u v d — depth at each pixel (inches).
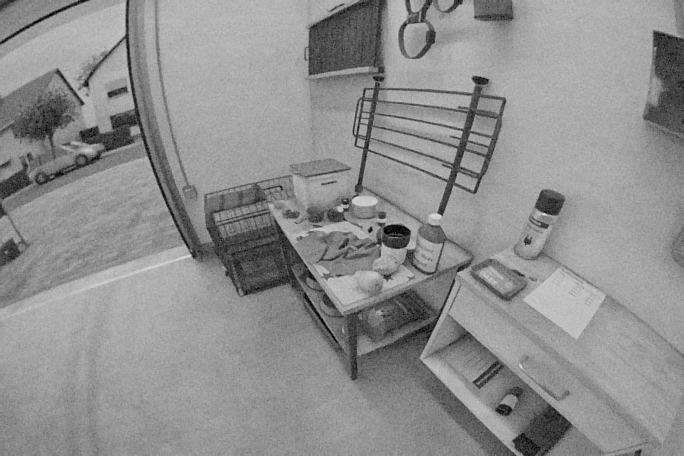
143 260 68.98
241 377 40.41
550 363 14.82
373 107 36.72
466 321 22.62
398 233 31.18
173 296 56.85
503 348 19.09
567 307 17.16
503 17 13.89
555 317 16.44
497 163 25.18
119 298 53.95
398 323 41.28
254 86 51.01
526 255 22.56
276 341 48.17
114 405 28.84
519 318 16.79
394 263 28.60
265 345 47.15
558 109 16.65
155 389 34.74
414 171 37.88
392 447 30.20
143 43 30.00
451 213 34.50
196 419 31.47
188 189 56.56
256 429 31.86
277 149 64.81
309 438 31.41
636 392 9.26
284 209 41.69
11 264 59.24
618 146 13.46
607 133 13.82
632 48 7.73
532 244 21.58
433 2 18.26
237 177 63.93
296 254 71.57
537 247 21.58
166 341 45.04
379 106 38.38
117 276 61.51
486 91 22.02
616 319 15.28
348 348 31.97
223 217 68.64
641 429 6.83
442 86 26.45
